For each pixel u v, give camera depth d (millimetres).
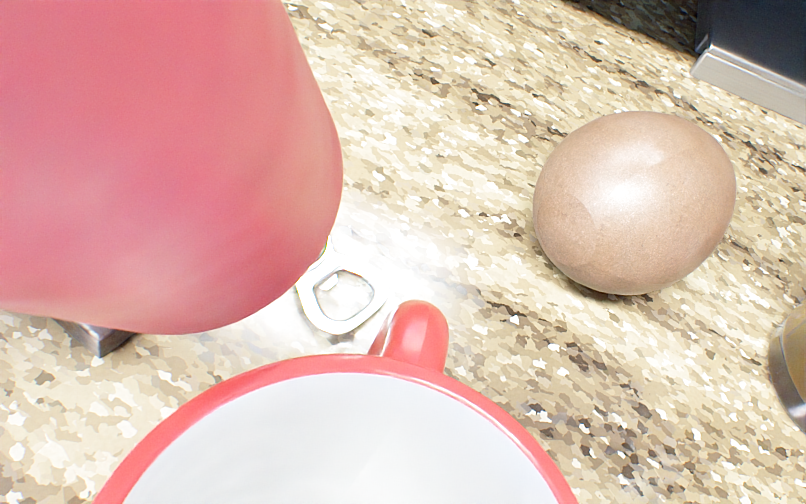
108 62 55
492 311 273
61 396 214
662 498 259
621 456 262
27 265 71
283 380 138
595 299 291
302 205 115
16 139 52
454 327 265
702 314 305
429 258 276
